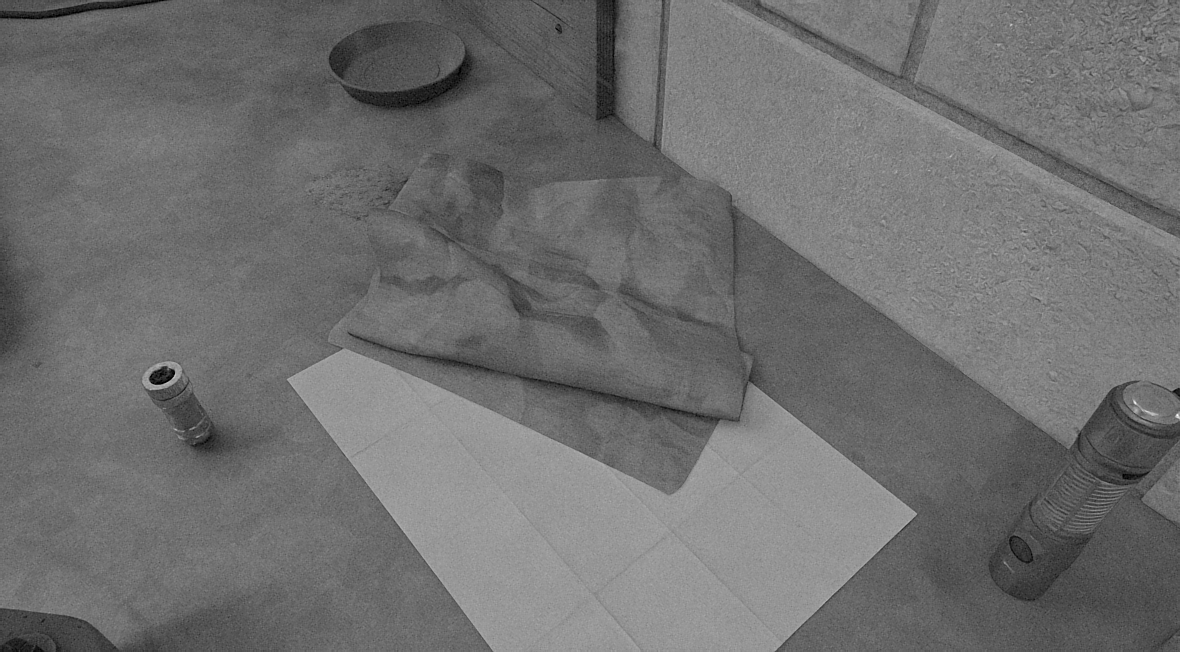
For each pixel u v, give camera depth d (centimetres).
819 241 56.3
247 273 56.3
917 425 47.5
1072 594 40.7
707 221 57.6
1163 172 36.8
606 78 66.8
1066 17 37.2
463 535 42.6
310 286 55.5
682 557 41.8
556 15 66.8
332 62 72.1
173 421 44.6
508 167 64.6
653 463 45.4
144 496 44.5
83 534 43.0
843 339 52.0
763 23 52.1
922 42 43.9
